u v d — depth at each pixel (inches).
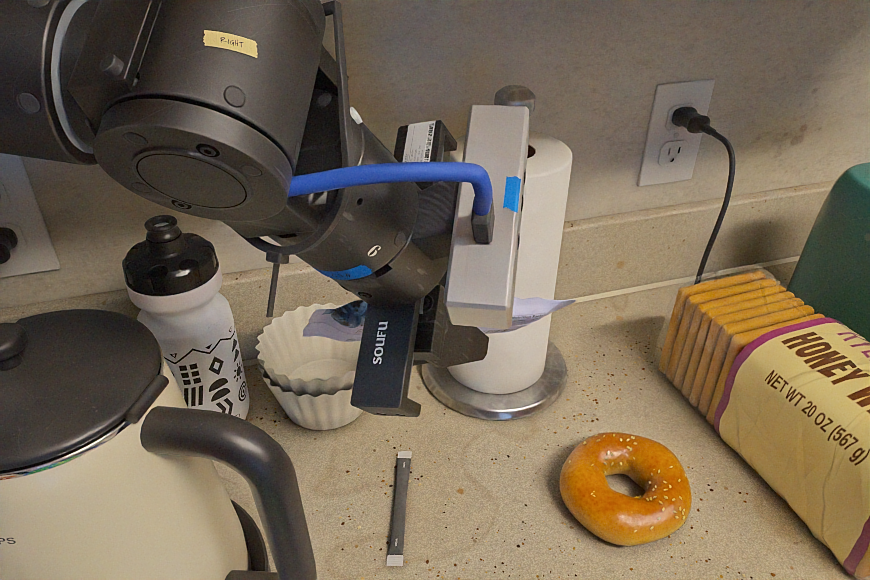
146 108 7.12
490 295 9.68
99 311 15.08
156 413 13.24
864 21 28.36
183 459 14.48
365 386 11.91
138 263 19.26
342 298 26.50
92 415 12.38
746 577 19.35
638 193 29.53
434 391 25.19
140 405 12.72
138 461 13.14
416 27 22.47
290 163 8.24
